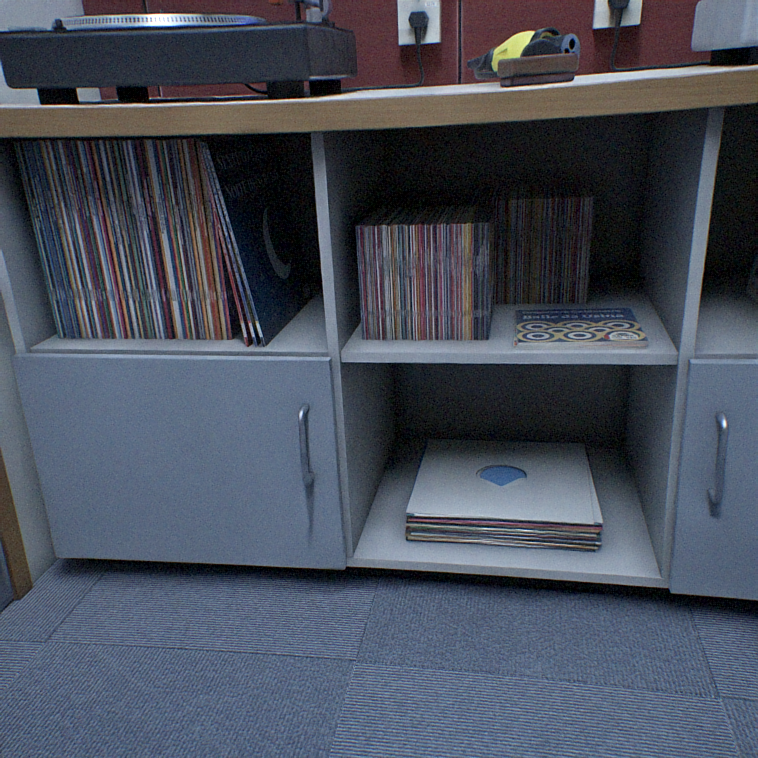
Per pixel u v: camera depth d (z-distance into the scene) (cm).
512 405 174.2
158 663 126.1
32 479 147.3
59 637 133.8
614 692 115.6
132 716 116.3
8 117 115.2
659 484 129.3
